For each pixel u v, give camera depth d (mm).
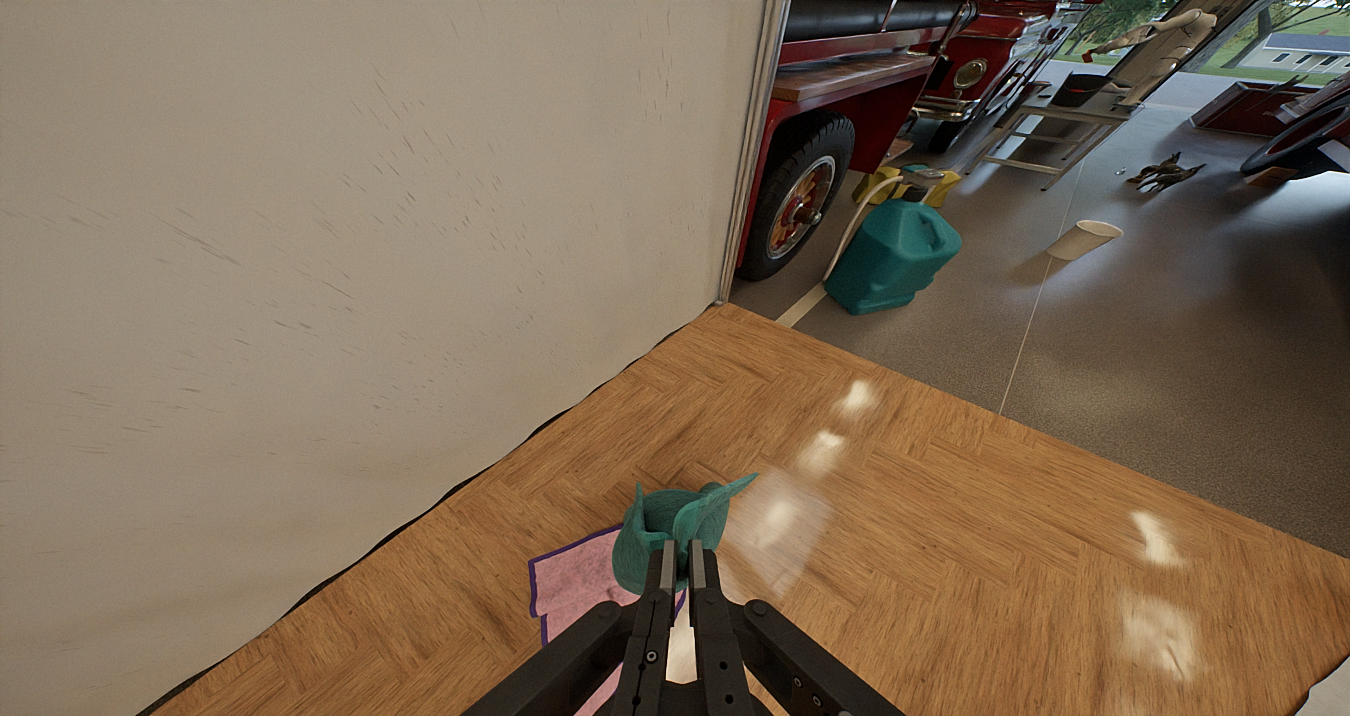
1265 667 400
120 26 126
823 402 646
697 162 429
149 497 234
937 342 1744
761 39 367
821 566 460
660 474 542
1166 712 372
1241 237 2635
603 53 265
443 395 376
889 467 559
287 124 170
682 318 752
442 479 482
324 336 250
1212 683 389
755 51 382
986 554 475
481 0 195
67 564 226
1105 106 2874
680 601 418
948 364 1640
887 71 1197
